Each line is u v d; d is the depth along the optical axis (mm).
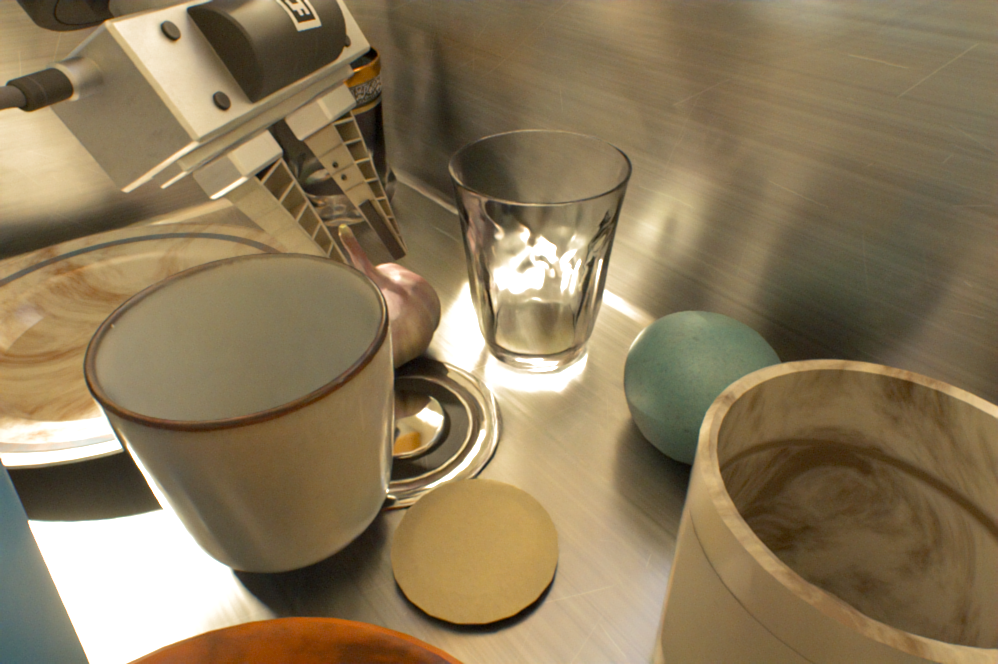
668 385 244
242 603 230
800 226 273
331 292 244
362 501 226
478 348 339
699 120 293
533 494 265
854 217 256
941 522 185
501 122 395
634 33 303
